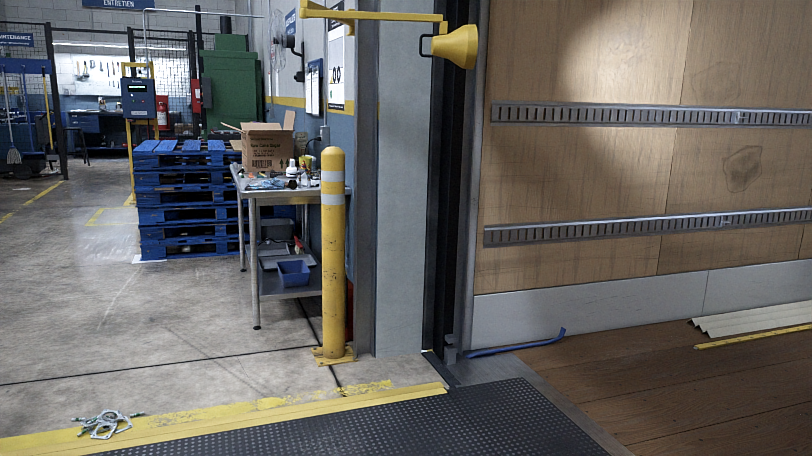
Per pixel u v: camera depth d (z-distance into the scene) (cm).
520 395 246.7
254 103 684.3
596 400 244.9
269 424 220.1
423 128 259.9
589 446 211.3
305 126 433.4
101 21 1074.2
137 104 615.9
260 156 359.3
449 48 217.2
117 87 1105.0
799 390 257.6
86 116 1041.8
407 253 271.9
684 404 243.3
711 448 212.5
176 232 462.3
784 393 254.6
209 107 655.6
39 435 209.7
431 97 258.3
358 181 262.2
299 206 451.8
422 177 265.4
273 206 458.1
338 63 318.7
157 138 649.1
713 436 220.3
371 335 280.2
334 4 320.7
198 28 644.1
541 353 289.5
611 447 211.6
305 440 210.5
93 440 207.3
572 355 288.0
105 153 1128.7
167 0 1104.6
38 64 754.4
